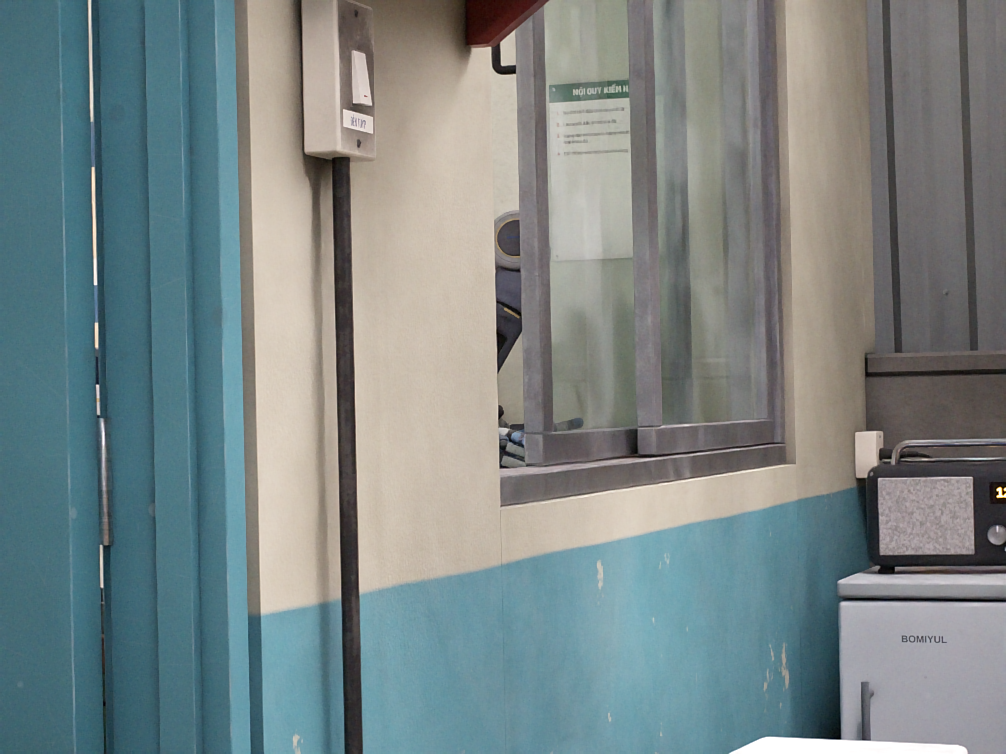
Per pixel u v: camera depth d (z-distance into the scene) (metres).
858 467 3.641
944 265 3.827
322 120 1.745
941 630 3.161
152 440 1.636
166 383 1.618
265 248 1.691
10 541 1.624
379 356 1.884
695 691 2.747
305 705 1.737
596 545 2.405
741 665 2.952
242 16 1.675
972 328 3.815
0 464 1.627
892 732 3.184
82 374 1.627
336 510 1.798
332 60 1.742
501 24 2.069
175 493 1.616
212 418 1.619
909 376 3.710
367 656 1.847
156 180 1.621
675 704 2.666
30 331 1.618
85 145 1.638
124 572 1.644
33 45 1.617
